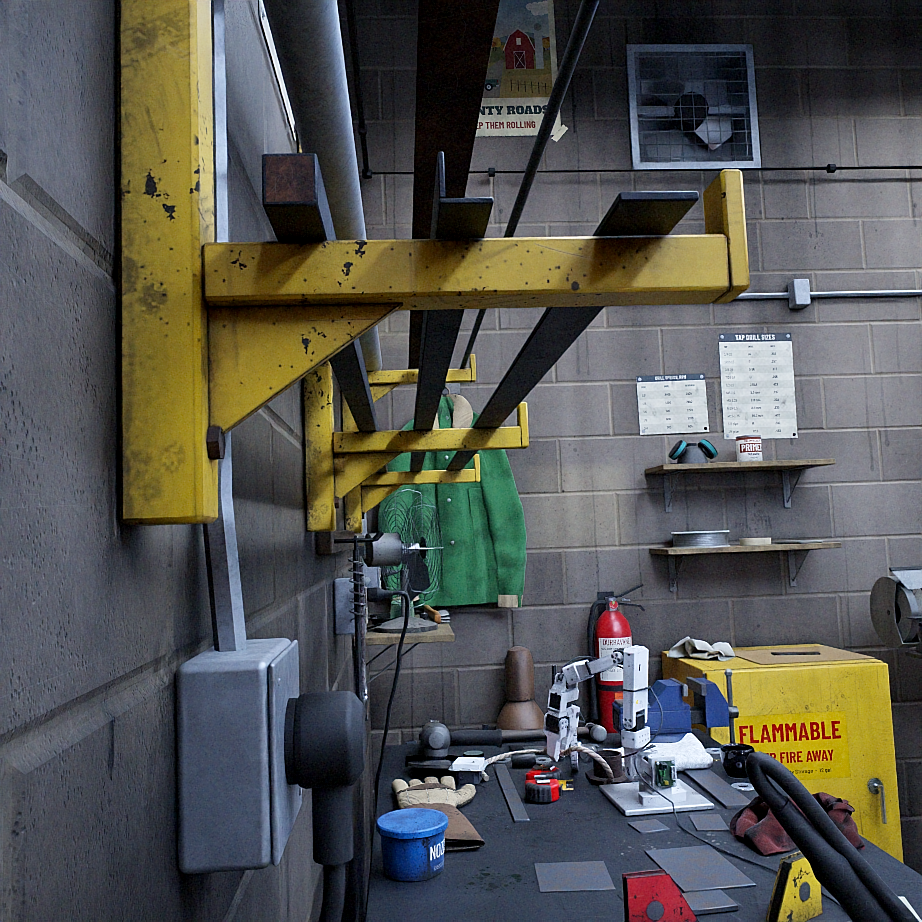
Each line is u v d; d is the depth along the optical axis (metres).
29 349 0.324
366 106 3.260
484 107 3.287
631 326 3.250
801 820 0.864
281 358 0.443
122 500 0.415
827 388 3.274
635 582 3.163
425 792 1.555
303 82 0.747
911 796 3.157
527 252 0.443
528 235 3.254
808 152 3.354
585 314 0.611
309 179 0.393
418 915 1.123
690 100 3.347
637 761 1.576
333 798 0.551
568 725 1.688
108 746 0.394
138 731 0.438
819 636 3.188
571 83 3.318
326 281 0.436
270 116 0.994
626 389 3.226
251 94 0.864
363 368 0.846
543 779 1.605
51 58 0.354
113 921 0.393
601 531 3.172
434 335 0.658
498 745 1.805
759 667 2.711
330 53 0.716
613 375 3.227
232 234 0.740
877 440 3.270
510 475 3.084
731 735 1.964
